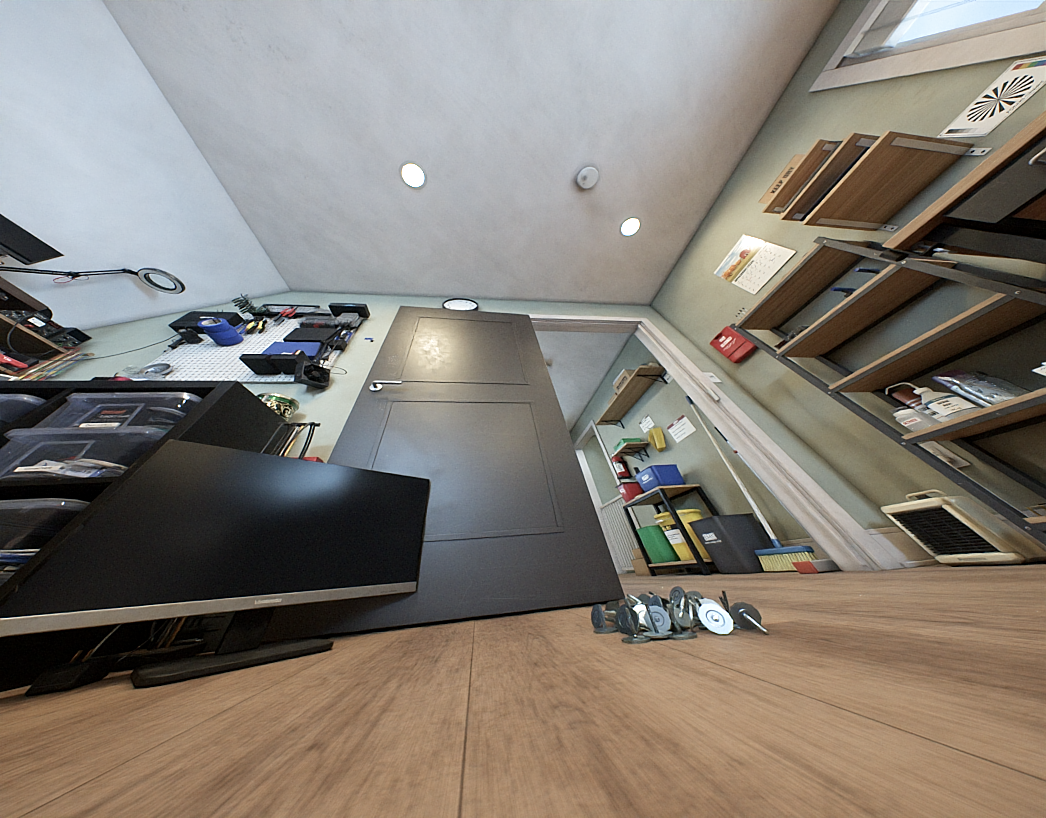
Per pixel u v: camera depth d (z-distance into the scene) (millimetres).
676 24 1225
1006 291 702
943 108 946
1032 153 519
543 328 2213
